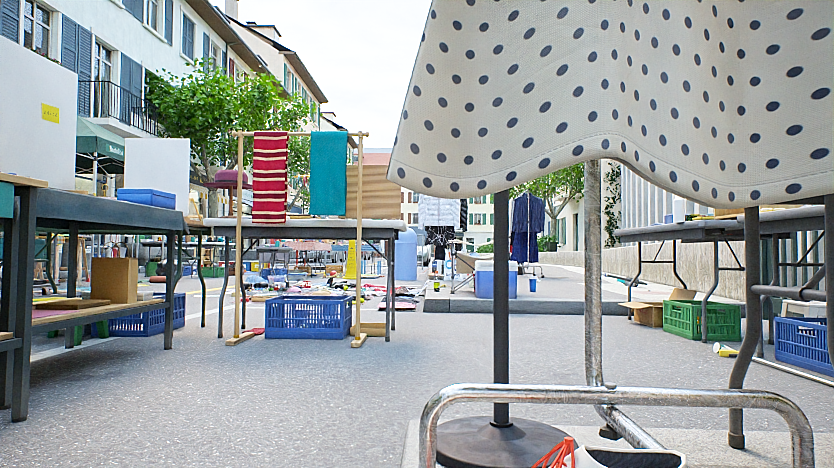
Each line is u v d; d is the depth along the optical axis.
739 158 0.369
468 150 0.392
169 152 3.234
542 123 0.366
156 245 11.132
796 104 0.362
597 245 0.786
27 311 1.618
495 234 1.073
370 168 3.162
